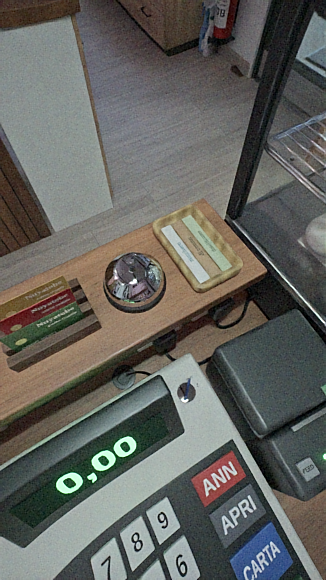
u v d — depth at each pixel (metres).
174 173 2.026
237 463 0.380
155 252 0.437
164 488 0.369
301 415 0.377
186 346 0.524
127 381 0.498
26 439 0.462
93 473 0.341
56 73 1.182
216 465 0.378
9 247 1.709
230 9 2.312
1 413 0.339
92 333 0.381
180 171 2.034
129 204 1.906
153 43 2.816
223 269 0.410
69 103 1.287
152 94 2.456
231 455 0.382
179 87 2.493
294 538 0.370
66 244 1.770
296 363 0.383
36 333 0.340
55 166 1.478
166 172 2.032
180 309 0.394
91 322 0.360
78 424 0.324
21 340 0.336
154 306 0.395
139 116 2.325
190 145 2.154
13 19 1.031
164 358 0.515
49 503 0.329
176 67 2.632
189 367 0.424
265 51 2.344
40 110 1.250
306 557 0.367
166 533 0.353
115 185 1.986
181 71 2.601
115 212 1.877
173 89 2.482
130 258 0.358
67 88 1.239
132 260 0.357
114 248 0.442
